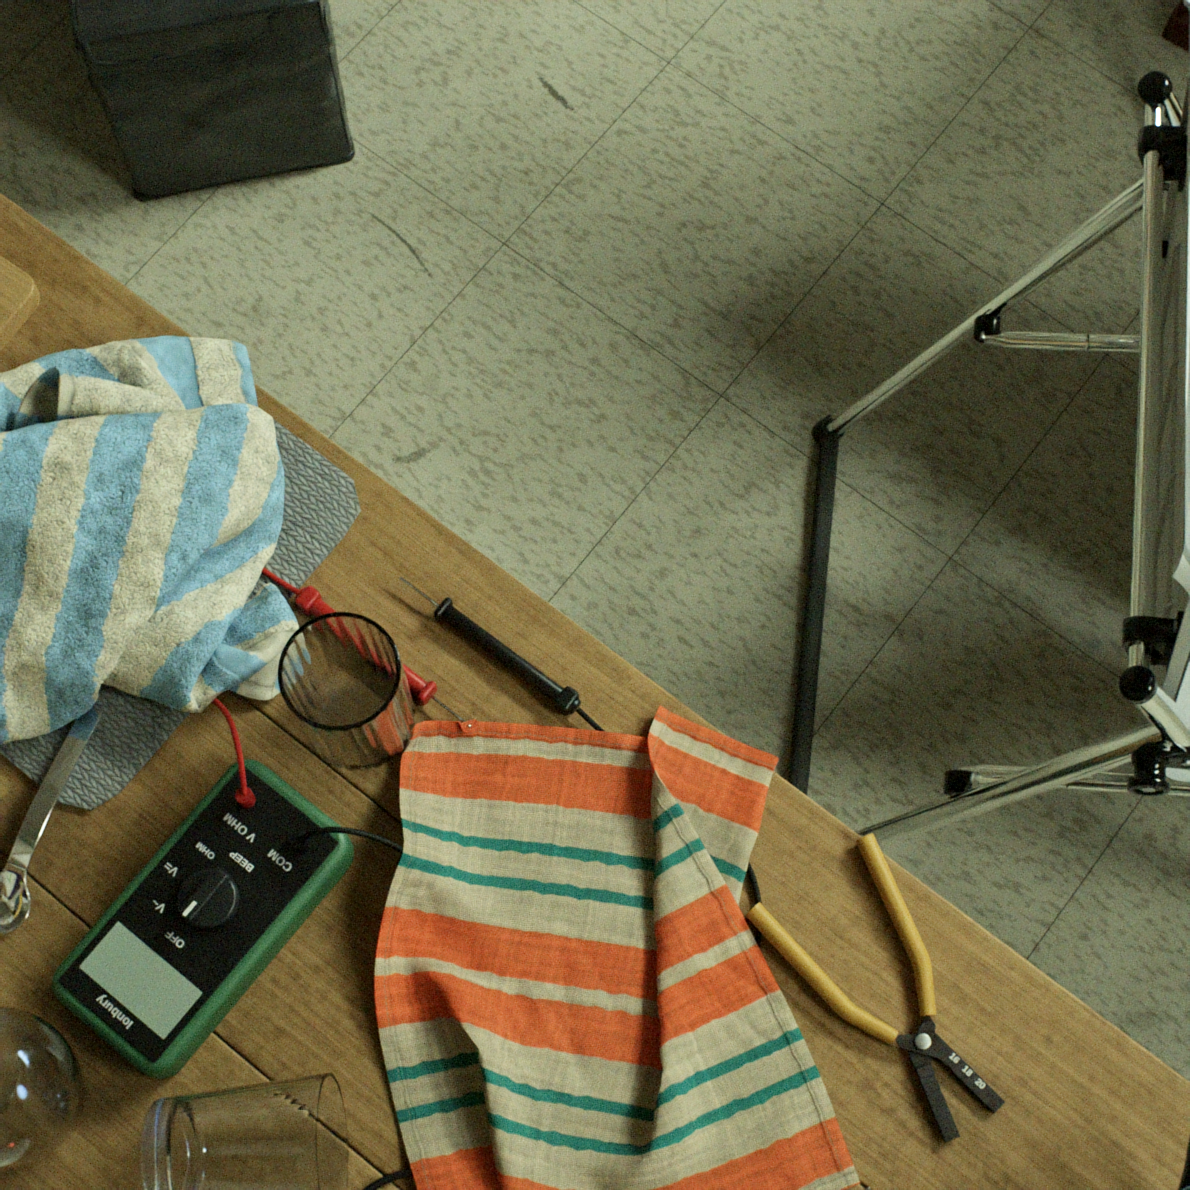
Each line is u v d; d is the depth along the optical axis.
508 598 1.201
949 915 1.135
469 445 2.215
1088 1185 1.085
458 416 2.226
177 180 2.290
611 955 1.129
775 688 2.120
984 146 2.332
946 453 2.205
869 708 2.111
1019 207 2.305
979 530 2.175
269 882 1.113
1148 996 2.008
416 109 2.357
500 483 2.200
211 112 2.174
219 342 1.244
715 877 1.133
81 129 2.355
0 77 2.381
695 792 1.155
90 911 1.142
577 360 2.247
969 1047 1.111
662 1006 1.109
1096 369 2.236
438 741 1.169
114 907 1.111
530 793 1.160
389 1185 1.091
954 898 2.044
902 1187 1.087
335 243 2.299
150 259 2.296
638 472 2.202
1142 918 2.034
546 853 1.148
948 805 1.745
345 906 1.141
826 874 1.144
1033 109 2.348
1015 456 2.203
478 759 1.167
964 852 2.060
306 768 1.168
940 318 2.259
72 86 2.375
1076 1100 1.100
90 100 2.368
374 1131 1.100
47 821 1.144
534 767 1.165
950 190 2.313
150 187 2.293
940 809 1.757
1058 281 2.273
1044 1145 1.093
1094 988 2.012
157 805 1.162
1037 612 2.143
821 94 2.357
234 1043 1.117
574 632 1.193
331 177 2.328
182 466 1.156
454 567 1.208
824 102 2.353
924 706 2.111
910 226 2.298
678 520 2.183
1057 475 2.195
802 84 2.362
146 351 1.223
